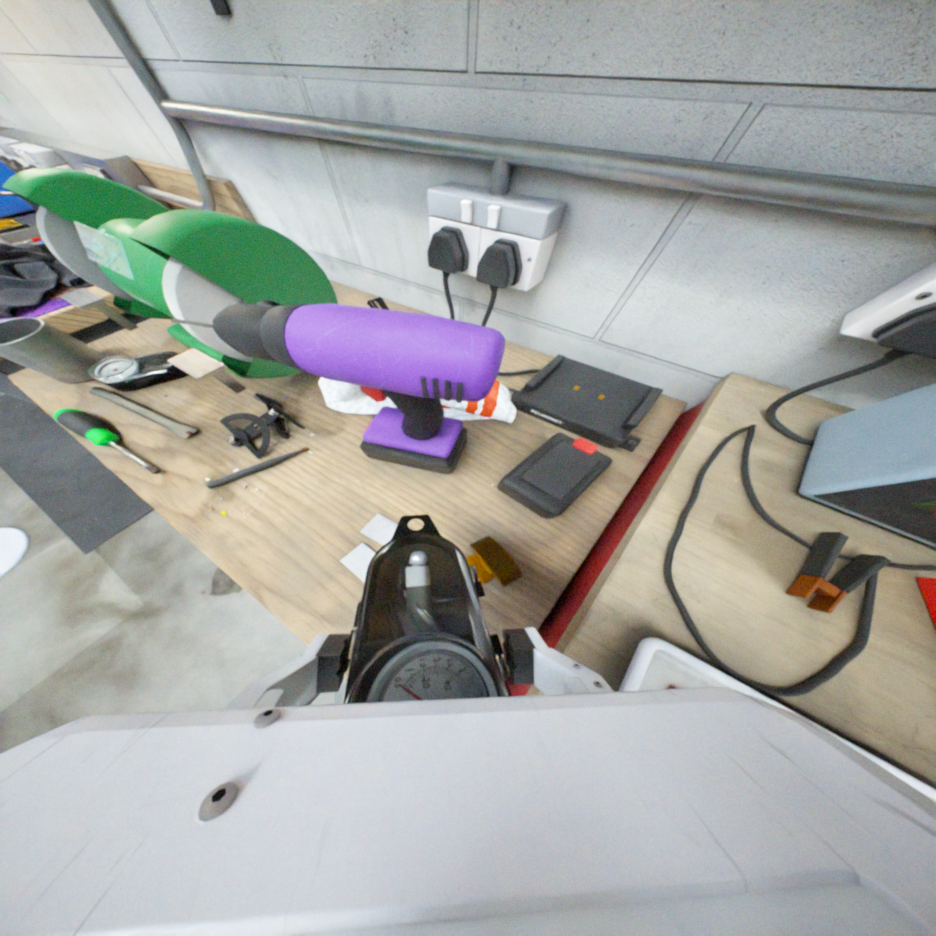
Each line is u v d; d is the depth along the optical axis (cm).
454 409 37.2
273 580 26.6
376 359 14.9
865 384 26.4
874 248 19.8
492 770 5.9
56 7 37.5
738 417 27.9
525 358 43.0
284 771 5.9
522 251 29.1
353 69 26.6
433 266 33.9
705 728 6.9
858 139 16.8
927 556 20.7
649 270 27.7
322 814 5.1
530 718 7.1
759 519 22.4
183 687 84.6
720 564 20.6
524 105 22.7
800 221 20.4
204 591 98.7
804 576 19.6
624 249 27.3
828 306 23.3
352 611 25.1
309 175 39.0
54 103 55.9
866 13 14.0
